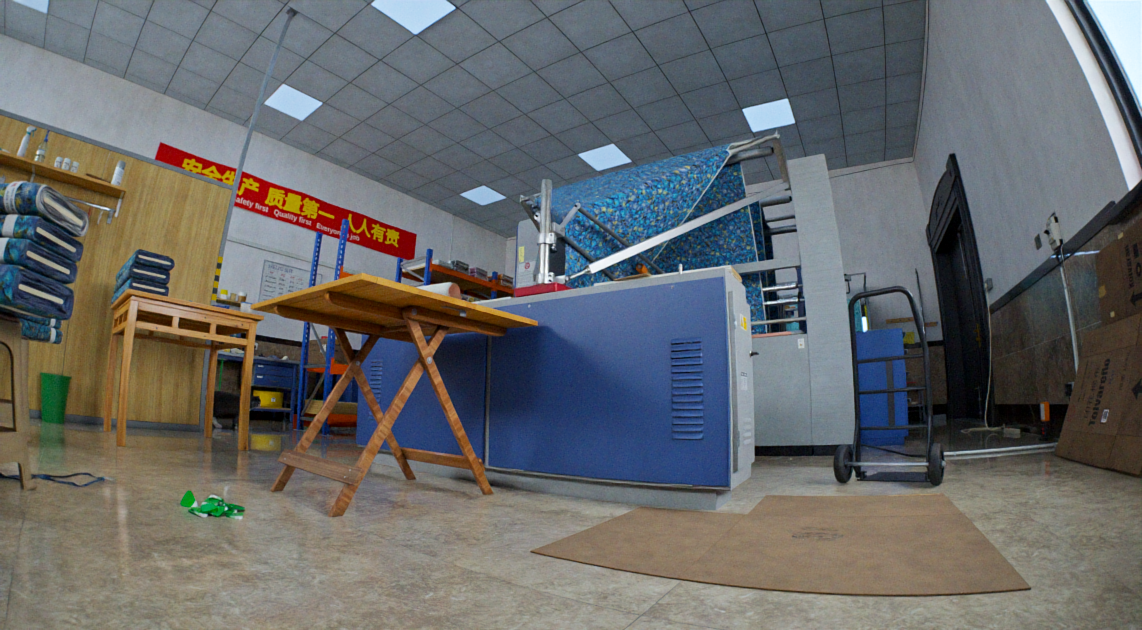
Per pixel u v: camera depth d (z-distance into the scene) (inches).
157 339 93.99
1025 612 16.37
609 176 133.19
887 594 23.92
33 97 115.20
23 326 50.04
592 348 66.23
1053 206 73.35
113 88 149.71
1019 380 103.75
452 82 195.66
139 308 71.87
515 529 47.18
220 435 110.58
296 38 156.78
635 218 106.94
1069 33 48.52
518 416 71.27
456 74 190.25
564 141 247.72
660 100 208.82
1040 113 69.52
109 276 93.05
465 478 78.54
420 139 242.24
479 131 236.98
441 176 286.17
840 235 253.04
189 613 18.63
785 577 29.93
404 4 147.11
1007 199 101.75
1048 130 67.87
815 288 111.84
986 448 82.06
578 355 67.29
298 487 58.81
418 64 181.94
